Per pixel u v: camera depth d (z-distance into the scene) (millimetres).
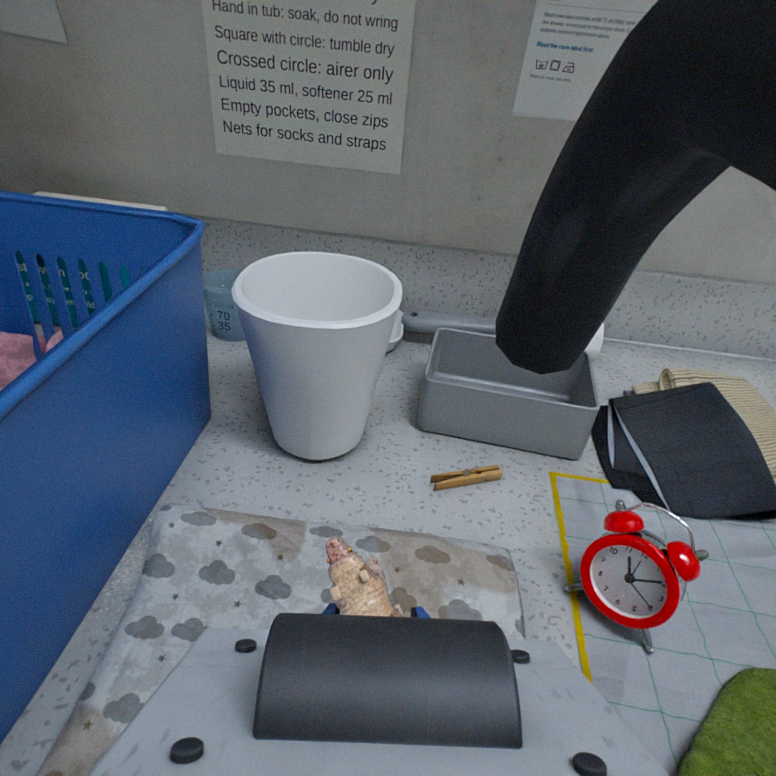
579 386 552
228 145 633
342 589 236
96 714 302
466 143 602
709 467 476
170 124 633
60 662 331
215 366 585
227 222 675
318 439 453
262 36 567
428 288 685
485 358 574
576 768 110
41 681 320
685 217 615
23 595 286
